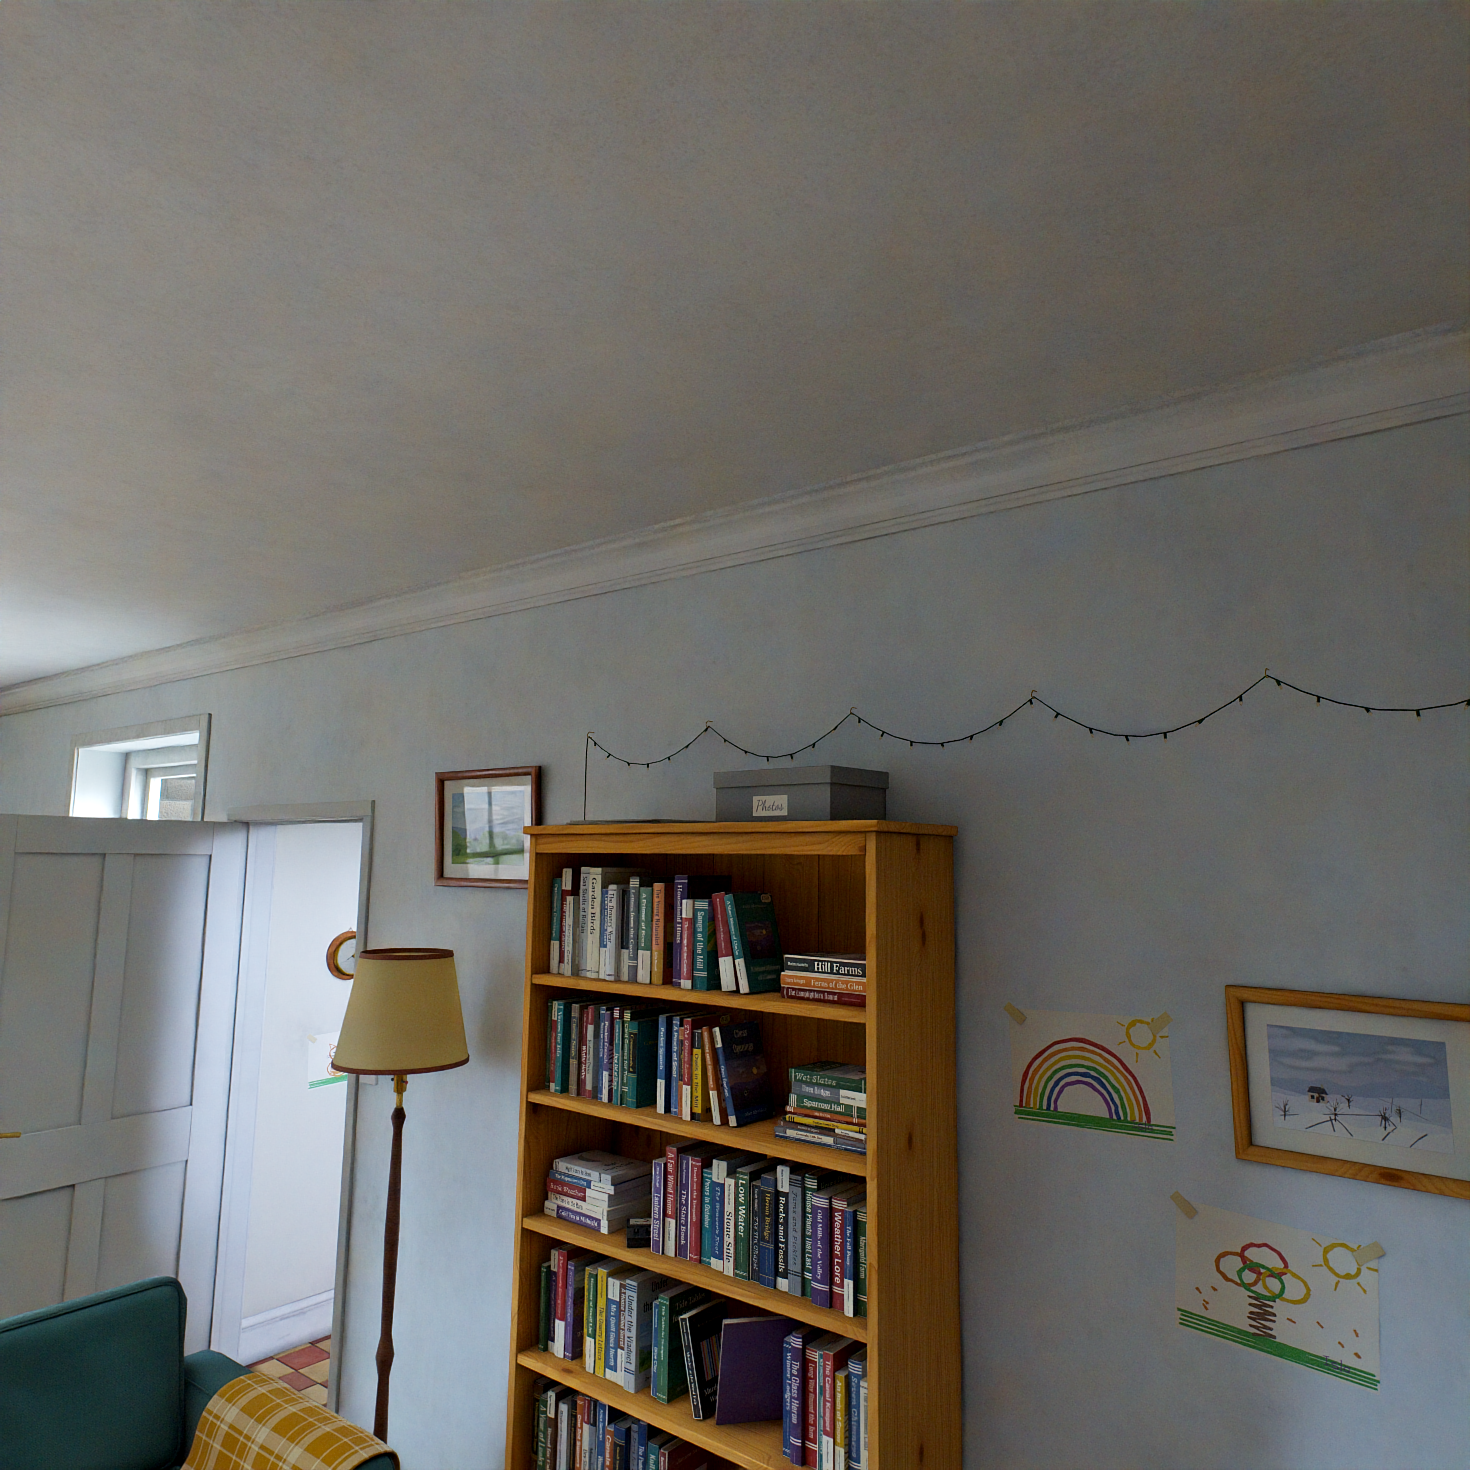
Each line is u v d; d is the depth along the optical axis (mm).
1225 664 1906
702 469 2301
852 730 2382
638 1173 2413
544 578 3025
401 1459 3085
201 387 1941
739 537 2593
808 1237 2009
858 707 2378
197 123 1247
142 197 1388
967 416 2013
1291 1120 1764
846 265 1513
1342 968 1748
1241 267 1511
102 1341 2551
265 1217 4172
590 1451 2281
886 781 2205
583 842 2420
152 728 4569
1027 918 2085
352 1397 3257
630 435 2123
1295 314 1637
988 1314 2056
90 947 3616
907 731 2294
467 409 2013
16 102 1222
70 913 3575
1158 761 1961
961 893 2178
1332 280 1543
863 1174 1895
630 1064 2317
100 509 2635
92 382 1930
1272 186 1334
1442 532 1724
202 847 3916
